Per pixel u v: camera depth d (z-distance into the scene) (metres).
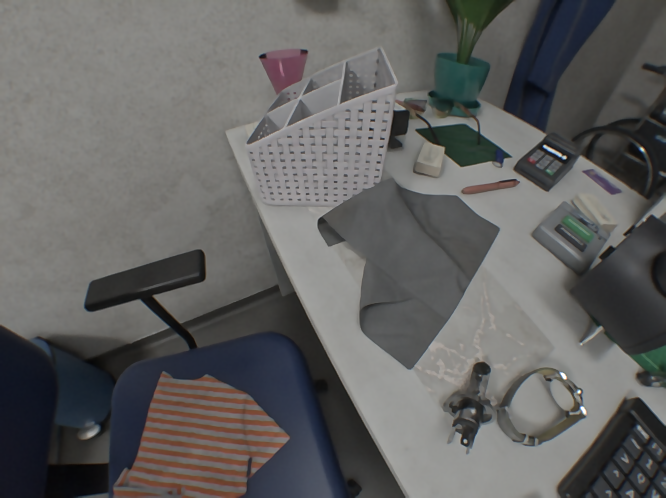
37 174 0.413
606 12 0.531
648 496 0.122
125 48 0.361
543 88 0.752
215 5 0.380
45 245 0.516
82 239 0.565
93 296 0.369
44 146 0.390
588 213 0.344
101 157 0.470
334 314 0.276
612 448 0.153
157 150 0.528
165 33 0.377
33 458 0.248
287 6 0.433
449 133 0.527
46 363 0.329
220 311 1.055
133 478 0.334
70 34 0.302
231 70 0.484
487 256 0.315
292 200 0.376
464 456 0.181
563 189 0.406
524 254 0.314
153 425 0.401
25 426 0.253
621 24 0.841
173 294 0.867
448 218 0.355
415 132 0.528
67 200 0.484
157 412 0.418
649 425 0.154
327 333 0.263
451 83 0.541
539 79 0.740
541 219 0.355
